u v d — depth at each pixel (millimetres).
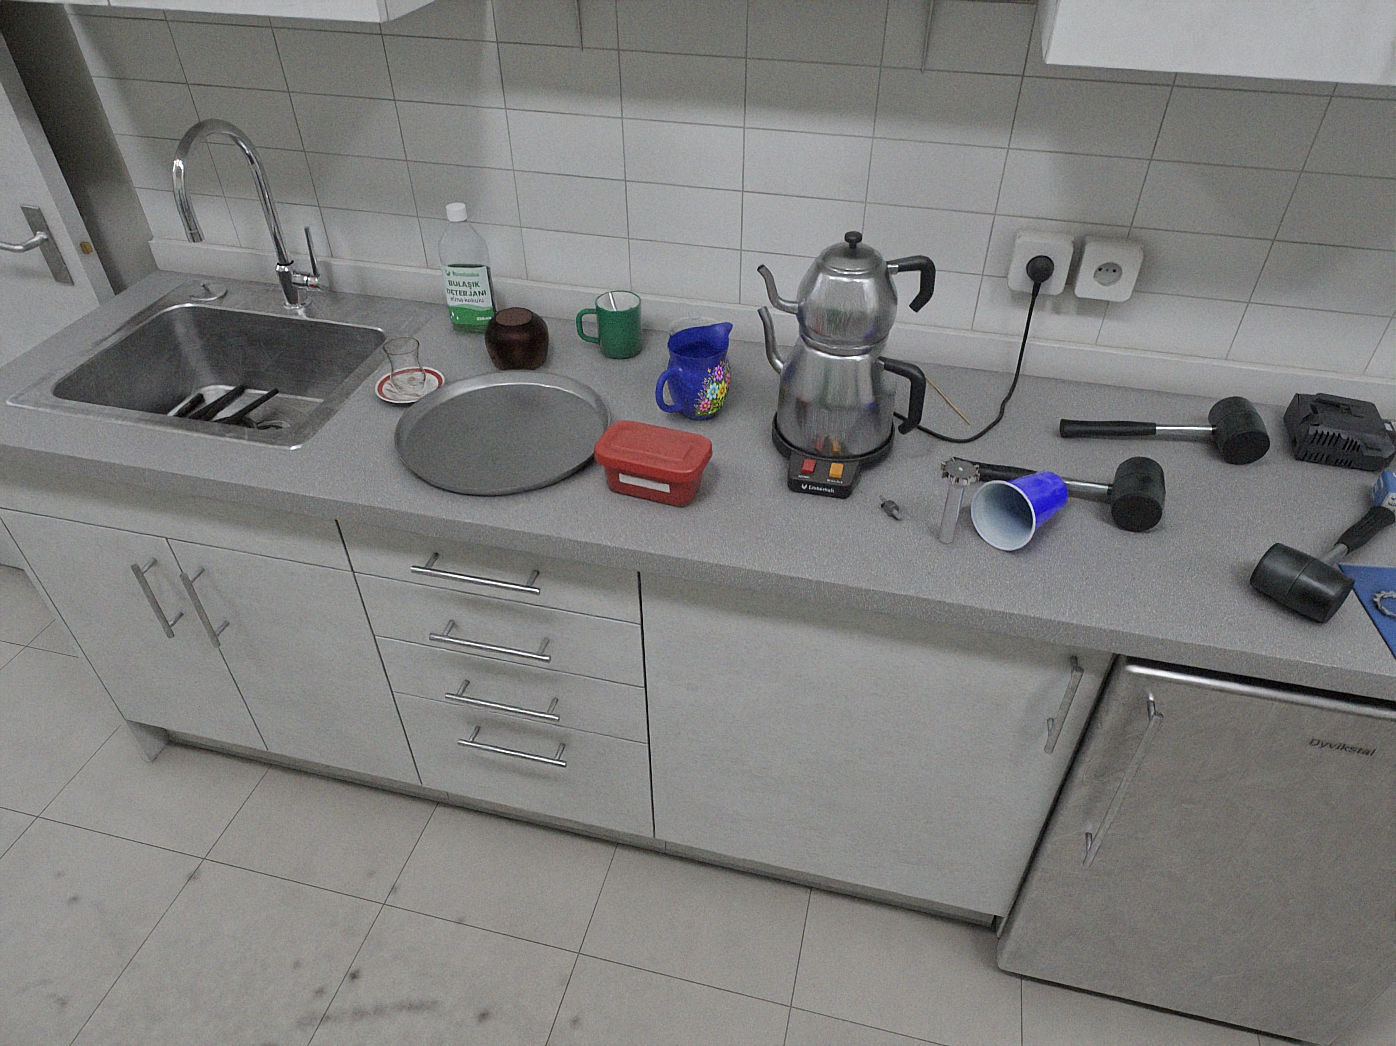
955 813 1503
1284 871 1340
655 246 1635
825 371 1300
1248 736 1196
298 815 1982
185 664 1788
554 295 1724
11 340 1976
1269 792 1249
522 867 1891
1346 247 1371
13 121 1616
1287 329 1464
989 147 1404
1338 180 1321
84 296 1830
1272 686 1155
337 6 1183
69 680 2265
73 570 1680
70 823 1967
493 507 1320
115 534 1582
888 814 1548
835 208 1517
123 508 1532
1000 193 1441
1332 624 1147
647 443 1310
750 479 1371
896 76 1374
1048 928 1571
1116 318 1518
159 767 2074
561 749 1637
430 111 1580
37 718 2177
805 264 1589
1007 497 1299
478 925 1798
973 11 1300
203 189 1786
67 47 1678
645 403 1527
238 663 1740
